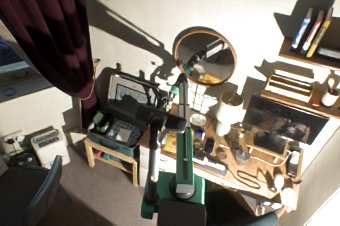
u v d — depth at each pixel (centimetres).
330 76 198.5
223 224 221.7
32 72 254.5
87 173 302.1
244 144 243.8
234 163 230.5
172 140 240.8
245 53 210.8
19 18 176.4
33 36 198.5
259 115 222.2
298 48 183.3
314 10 177.2
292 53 179.6
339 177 184.2
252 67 215.8
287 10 182.4
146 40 239.1
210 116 265.3
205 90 247.7
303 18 176.4
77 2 223.5
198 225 149.4
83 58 240.7
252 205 290.5
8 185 238.7
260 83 221.9
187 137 183.5
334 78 198.4
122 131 273.8
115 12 234.2
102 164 310.0
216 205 236.3
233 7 193.6
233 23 200.3
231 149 239.4
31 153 288.7
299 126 213.9
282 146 232.5
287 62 203.2
